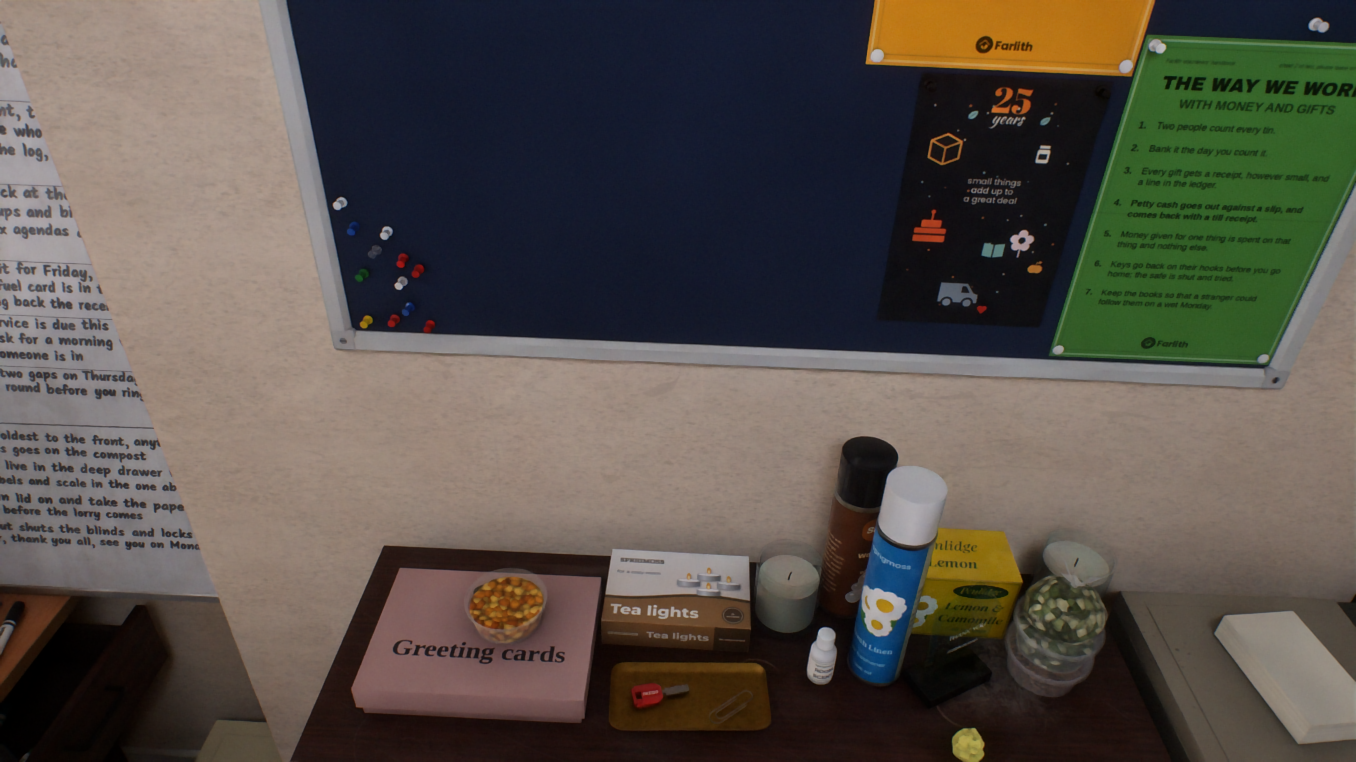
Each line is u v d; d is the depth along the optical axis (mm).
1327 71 684
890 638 814
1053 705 842
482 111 724
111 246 814
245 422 926
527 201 767
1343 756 783
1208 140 717
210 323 858
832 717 824
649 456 934
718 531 992
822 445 919
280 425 927
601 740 797
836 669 870
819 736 807
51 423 1275
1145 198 747
